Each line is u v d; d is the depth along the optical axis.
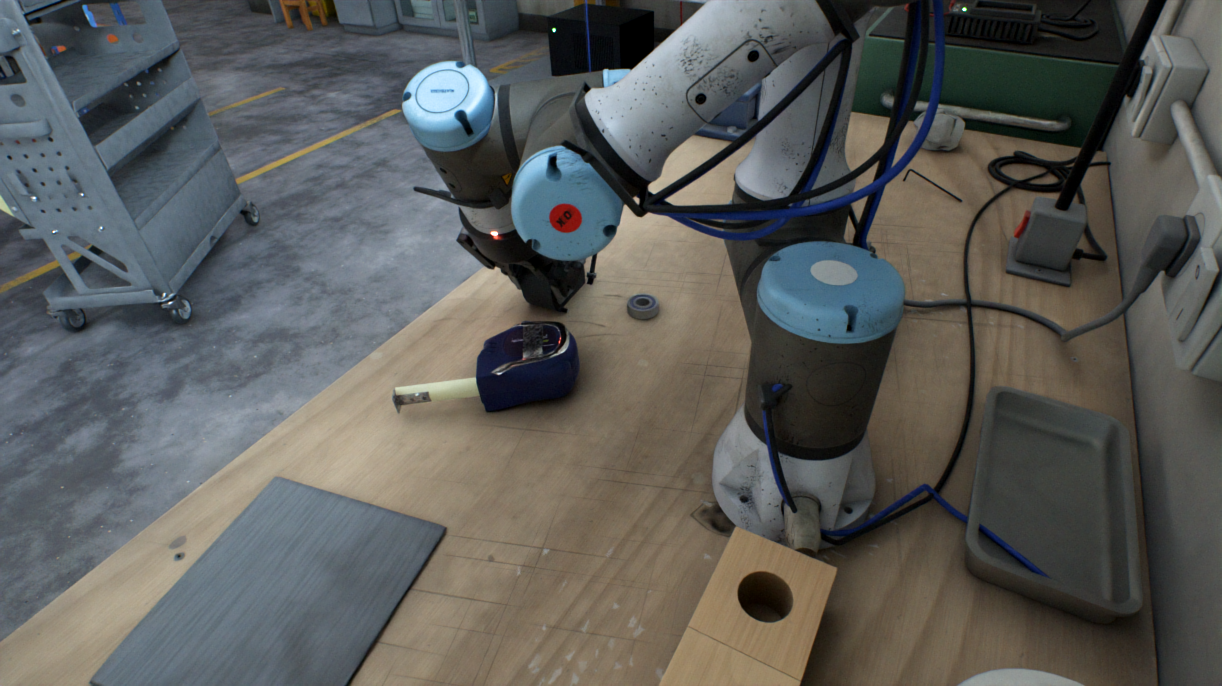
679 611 0.447
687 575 0.469
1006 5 1.173
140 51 2.187
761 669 0.365
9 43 1.552
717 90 0.336
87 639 0.436
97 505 1.564
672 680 0.361
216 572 0.470
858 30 0.404
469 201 0.506
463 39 3.139
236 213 2.494
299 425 0.594
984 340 0.673
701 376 0.637
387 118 3.653
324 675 0.411
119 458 1.683
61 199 1.838
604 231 0.365
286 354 2.012
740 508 0.486
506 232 0.551
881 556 0.478
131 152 1.919
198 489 0.537
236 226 2.680
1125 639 0.424
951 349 0.663
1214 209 0.444
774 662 0.368
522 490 0.532
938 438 0.568
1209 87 0.662
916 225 0.866
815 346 0.387
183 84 2.200
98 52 2.181
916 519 0.502
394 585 0.461
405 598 0.458
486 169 0.468
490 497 0.527
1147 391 0.584
